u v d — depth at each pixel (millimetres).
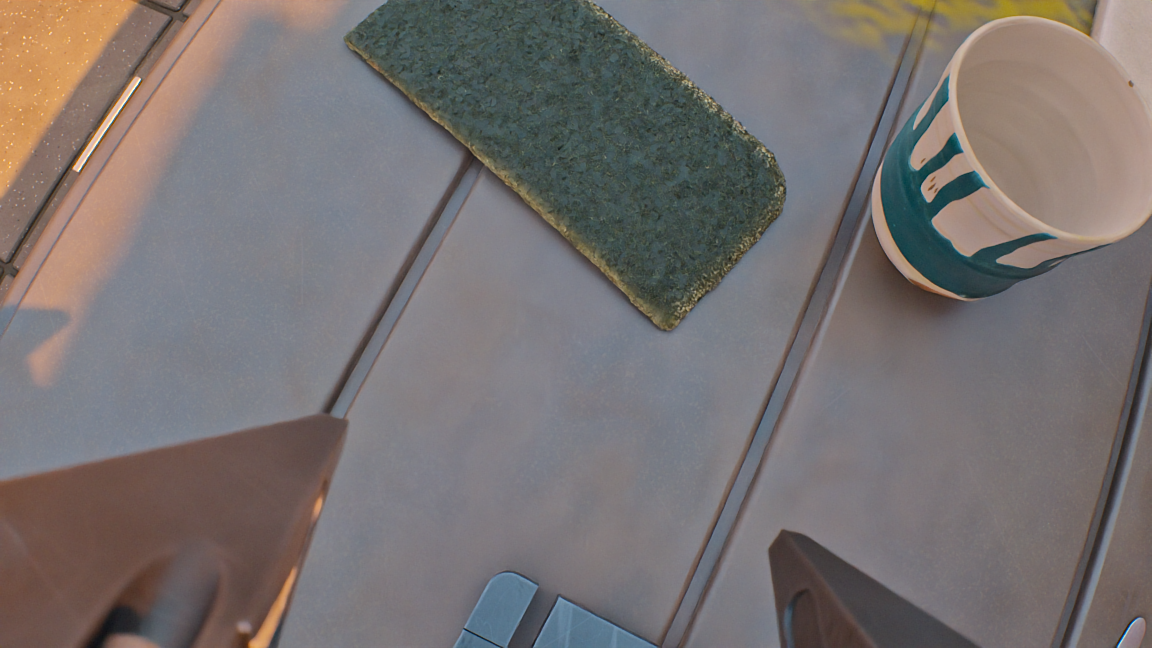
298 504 79
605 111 309
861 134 325
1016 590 279
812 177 318
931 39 340
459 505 278
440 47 315
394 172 309
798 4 340
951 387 299
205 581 63
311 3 327
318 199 304
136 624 56
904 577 279
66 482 66
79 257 293
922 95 332
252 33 322
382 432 283
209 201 302
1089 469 293
